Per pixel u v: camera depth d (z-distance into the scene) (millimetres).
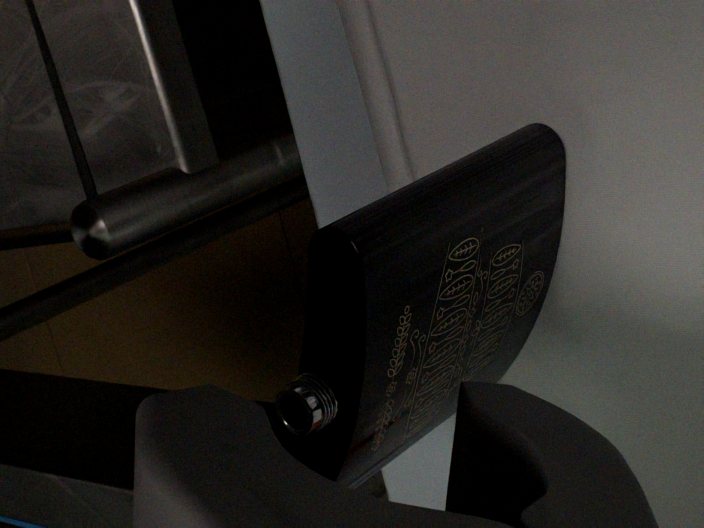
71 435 709
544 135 366
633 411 386
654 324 371
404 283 316
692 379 370
